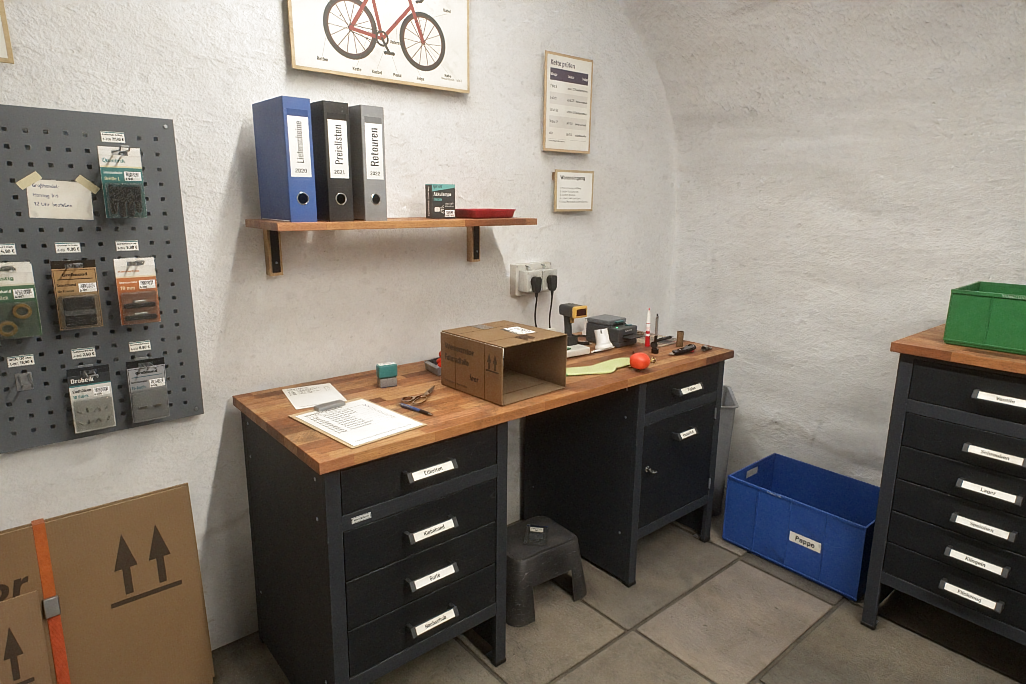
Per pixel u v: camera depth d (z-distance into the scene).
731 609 2.255
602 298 2.955
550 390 1.959
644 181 3.003
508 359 2.175
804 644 2.087
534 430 2.670
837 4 2.199
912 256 2.422
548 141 2.519
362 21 1.948
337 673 1.586
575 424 2.471
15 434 1.604
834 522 2.323
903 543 2.053
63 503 1.699
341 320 2.112
